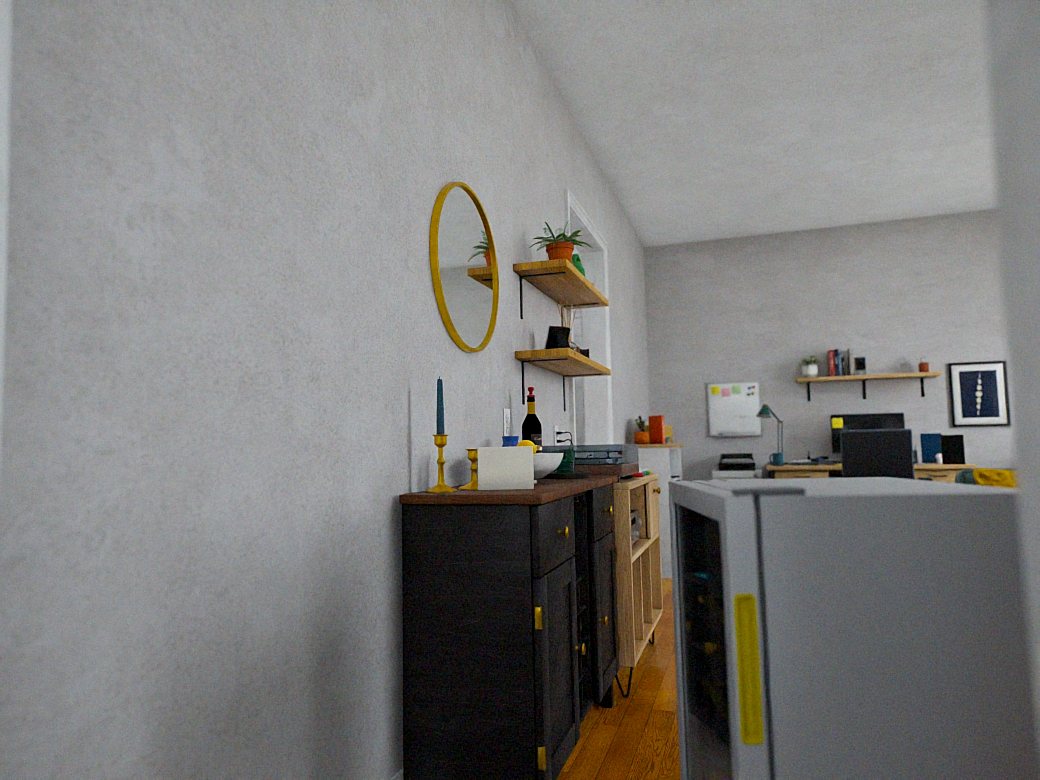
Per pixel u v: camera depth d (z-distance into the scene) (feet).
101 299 3.372
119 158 3.510
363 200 5.737
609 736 7.633
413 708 5.840
